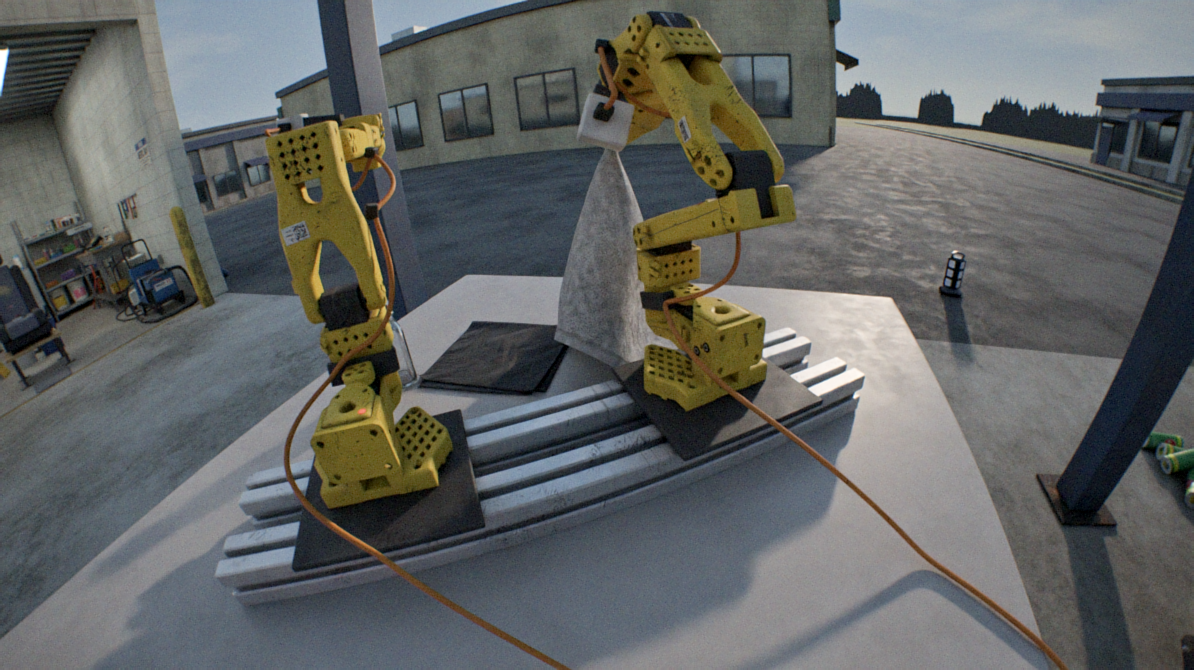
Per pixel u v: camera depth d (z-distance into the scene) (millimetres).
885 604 218
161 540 291
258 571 236
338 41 1004
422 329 651
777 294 642
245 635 224
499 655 226
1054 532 840
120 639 199
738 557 273
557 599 260
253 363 2331
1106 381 1314
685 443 317
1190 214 513
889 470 315
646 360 391
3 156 3521
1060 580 720
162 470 1457
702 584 259
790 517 295
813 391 361
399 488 288
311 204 271
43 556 959
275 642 223
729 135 289
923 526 261
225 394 2022
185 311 3597
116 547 276
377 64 1110
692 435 323
